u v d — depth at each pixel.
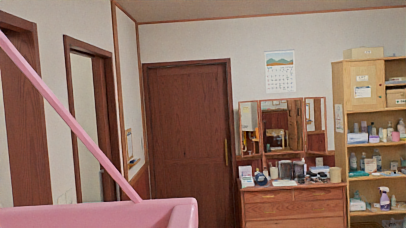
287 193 3.449
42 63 1.556
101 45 2.452
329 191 3.439
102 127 2.581
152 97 3.945
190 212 0.173
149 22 3.785
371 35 3.757
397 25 3.744
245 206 3.466
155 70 3.924
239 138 3.859
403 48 3.759
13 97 1.476
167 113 3.963
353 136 3.521
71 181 1.797
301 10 3.688
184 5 3.162
